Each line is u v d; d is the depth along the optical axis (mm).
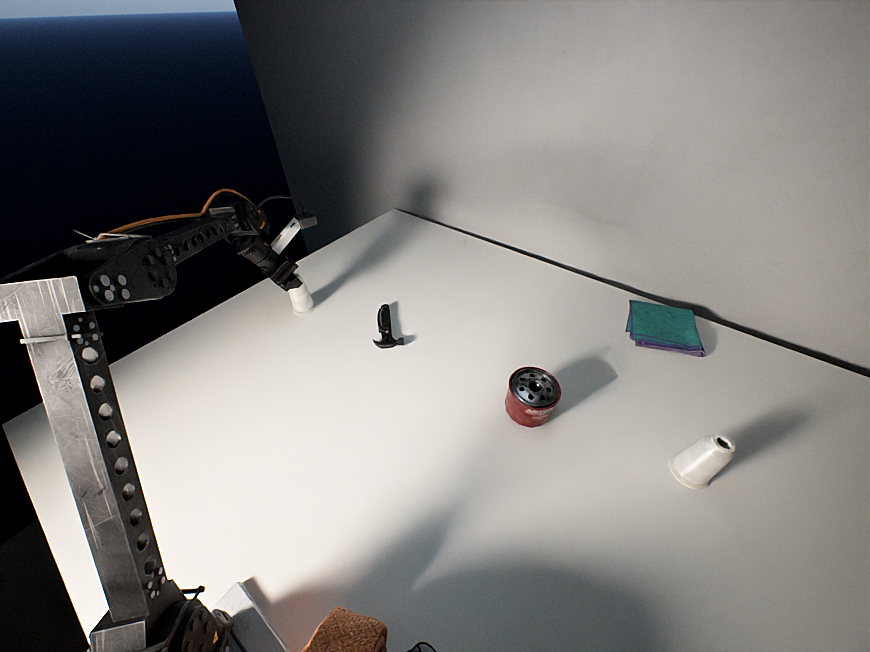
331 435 683
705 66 700
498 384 770
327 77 1291
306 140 1568
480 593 498
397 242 1229
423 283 1049
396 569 520
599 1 738
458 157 1157
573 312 944
